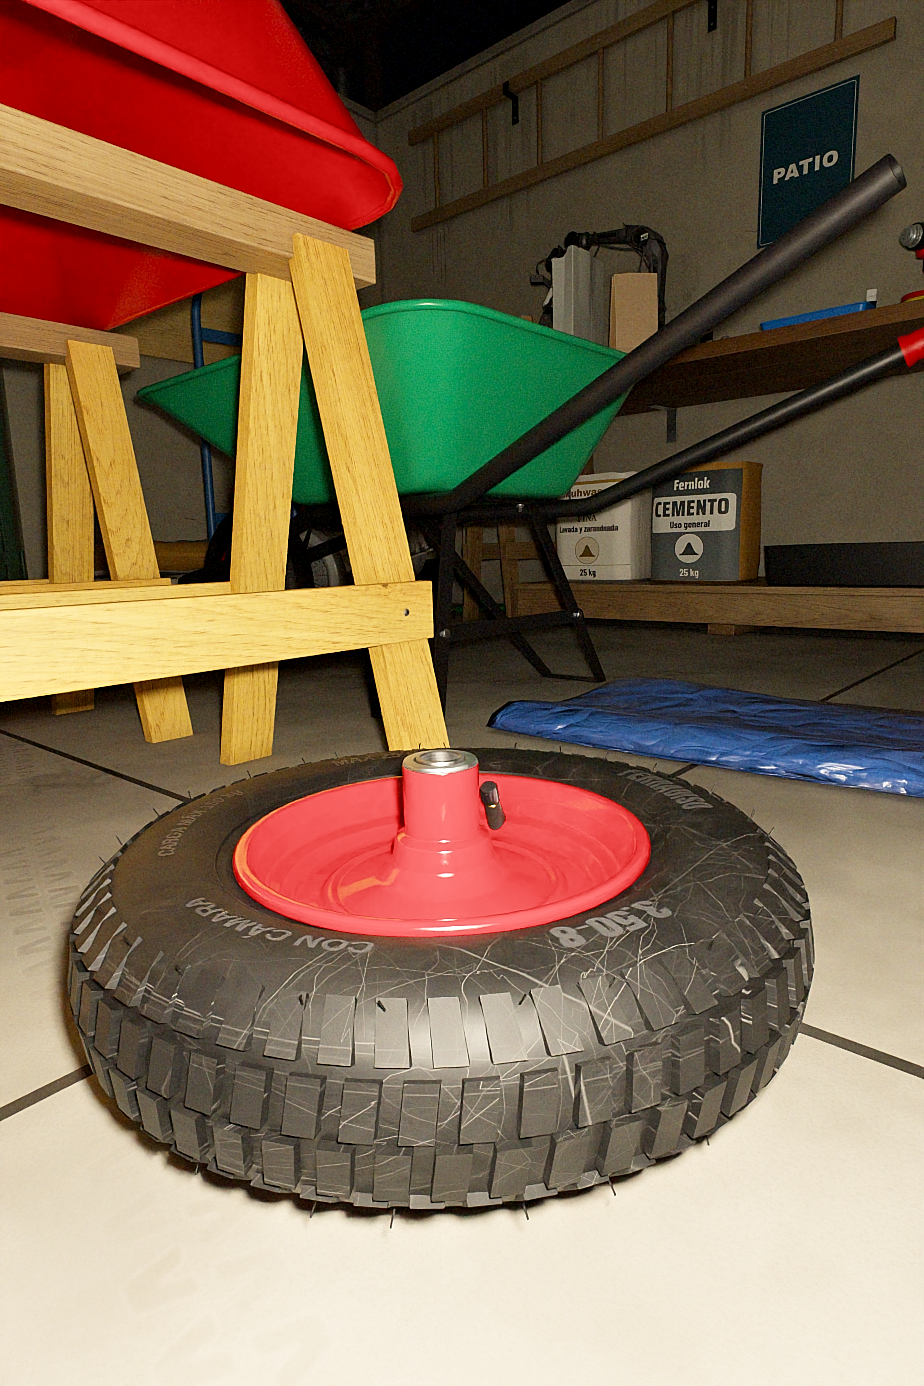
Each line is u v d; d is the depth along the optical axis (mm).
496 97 3190
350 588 731
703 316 804
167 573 2759
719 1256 295
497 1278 289
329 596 714
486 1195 260
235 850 403
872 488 2530
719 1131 358
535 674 1642
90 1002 305
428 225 3527
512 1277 289
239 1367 260
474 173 3364
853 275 2477
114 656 570
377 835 501
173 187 678
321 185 808
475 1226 311
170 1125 284
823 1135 354
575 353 1235
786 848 683
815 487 2644
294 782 505
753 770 908
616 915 309
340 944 291
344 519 782
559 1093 255
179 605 605
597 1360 259
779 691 1388
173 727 1155
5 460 2681
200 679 1695
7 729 1247
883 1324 268
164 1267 297
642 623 2623
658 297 2457
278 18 660
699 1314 273
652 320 2307
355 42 3757
